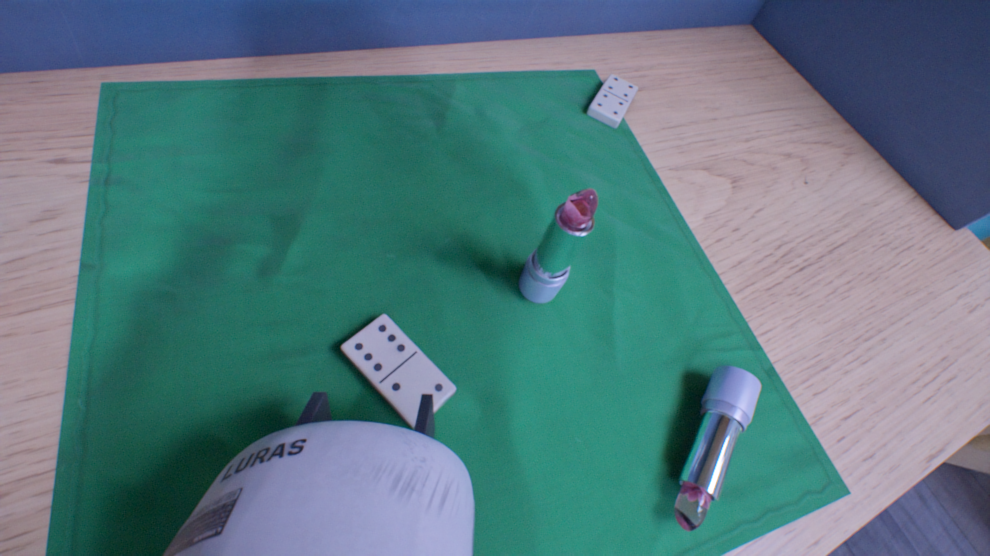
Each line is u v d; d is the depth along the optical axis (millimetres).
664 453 192
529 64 313
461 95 280
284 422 167
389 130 252
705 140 313
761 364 227
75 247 183
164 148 215
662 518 179
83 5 207
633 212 261
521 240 233
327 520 92
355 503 97
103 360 164
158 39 232
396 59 285
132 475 149
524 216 242
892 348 253
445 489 112
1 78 216
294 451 108
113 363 164
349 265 205
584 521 172
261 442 116
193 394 165
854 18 343
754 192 296
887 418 228
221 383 169
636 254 245
